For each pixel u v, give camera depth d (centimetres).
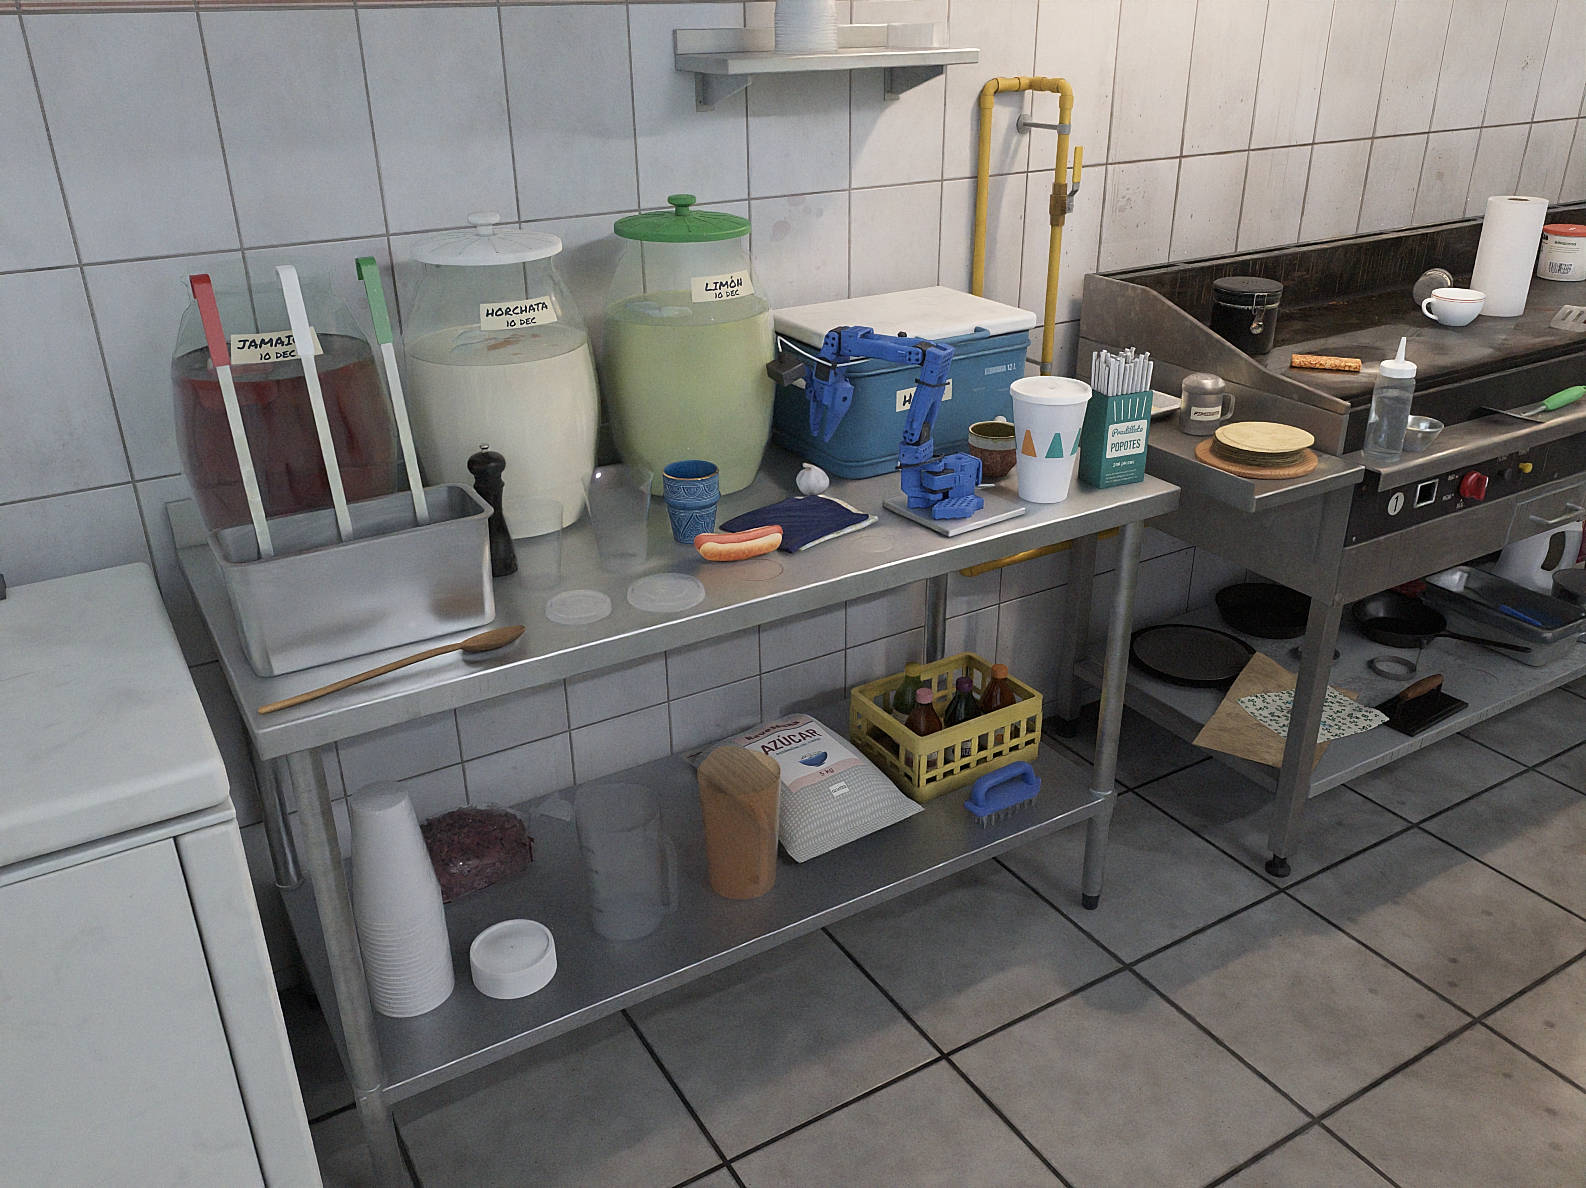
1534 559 306.5
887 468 209.9
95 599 165.5
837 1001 219.4
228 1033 143.6
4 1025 129.6
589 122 195.8
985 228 238.8
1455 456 216.2
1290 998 219.0
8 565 176.5
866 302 221.8
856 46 212.7
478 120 187.2
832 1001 219.4
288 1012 218.4
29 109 159.1
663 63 198.4
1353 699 269.8
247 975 141.8
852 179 223.1
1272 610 308.1
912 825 221.9
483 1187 186.1
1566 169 330.9
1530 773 280.2
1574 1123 194.5
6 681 146.0
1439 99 295.3
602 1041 211.6
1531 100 313.0
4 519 174.1
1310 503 216.0
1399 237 288.9
